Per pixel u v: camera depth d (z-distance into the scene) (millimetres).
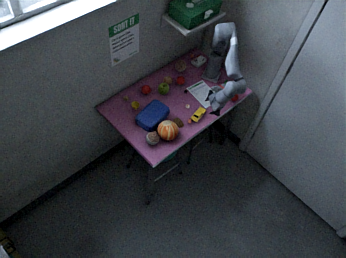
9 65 1514
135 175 2764
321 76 2017
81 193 2627
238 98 2373
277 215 2706
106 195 2641
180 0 2003
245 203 2733
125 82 2263
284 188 2850
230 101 2349
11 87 1607
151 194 2670
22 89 1664
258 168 2931
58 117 2010
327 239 2640
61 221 2490
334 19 1773
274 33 2096
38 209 2520
